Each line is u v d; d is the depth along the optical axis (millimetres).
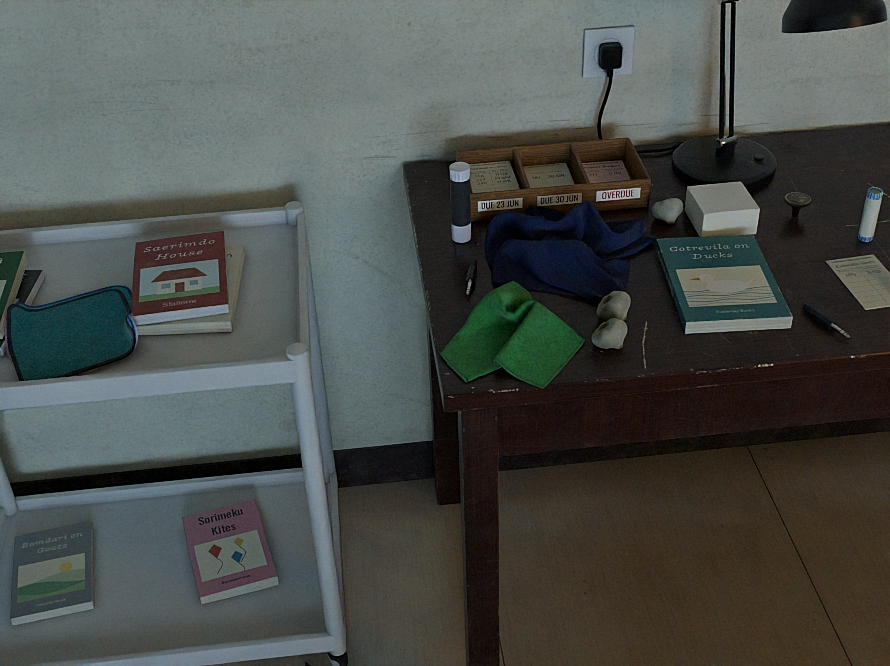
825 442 2479
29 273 1777
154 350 1639
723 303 1585
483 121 1959
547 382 1489
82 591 2020
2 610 2018
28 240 1876
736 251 1687
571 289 1641
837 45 1950
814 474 2402
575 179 1891
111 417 2243
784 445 2475
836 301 1615
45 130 1878
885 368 1537
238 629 1969
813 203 1827
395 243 2082
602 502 2356
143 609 2010
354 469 2388
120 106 1868
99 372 1602
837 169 1911
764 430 2456
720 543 2258
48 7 1761
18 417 2217
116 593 2040
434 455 2296
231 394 2244
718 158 1908
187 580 2059
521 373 1501
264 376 1586
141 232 1890
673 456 2458
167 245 1790
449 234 1787
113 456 2302
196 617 1992
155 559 2102
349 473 2393
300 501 2209
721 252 1687
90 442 2274
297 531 2146
